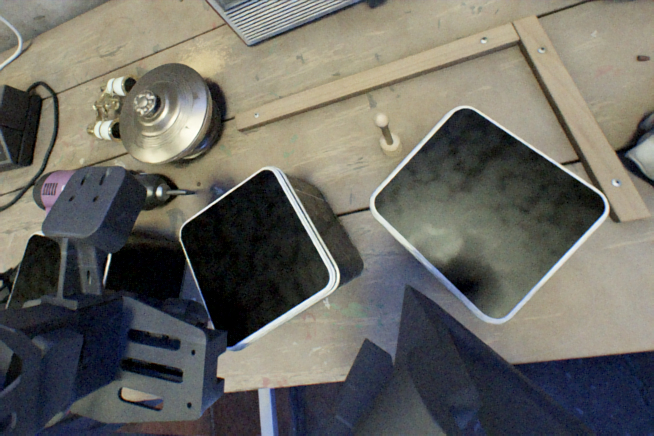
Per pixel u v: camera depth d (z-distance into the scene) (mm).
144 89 440
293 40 472
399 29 423
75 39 643
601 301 286
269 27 454
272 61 474
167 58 545
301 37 469
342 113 416
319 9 438
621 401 859
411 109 388
